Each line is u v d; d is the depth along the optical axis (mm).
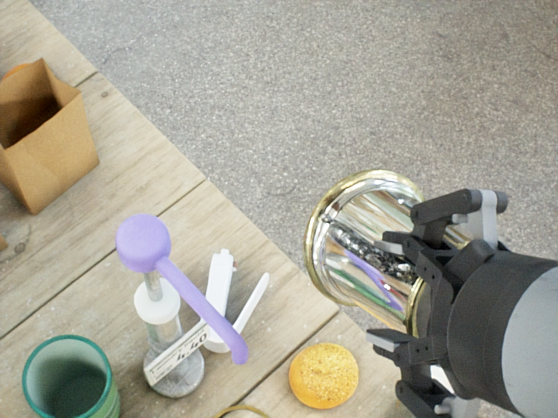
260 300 922
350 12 2342
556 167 2109
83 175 987
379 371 887
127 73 2197
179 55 2235
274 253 952
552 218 2032
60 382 846
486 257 394
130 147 1016
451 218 432
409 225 527
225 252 905
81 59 1082
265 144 2102
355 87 2206
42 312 902
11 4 1128
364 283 536
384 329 506
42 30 1105
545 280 336
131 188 987
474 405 412
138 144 1019
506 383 337
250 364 885
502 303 346
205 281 931
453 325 371
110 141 1019
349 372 853
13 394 853
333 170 2072
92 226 959
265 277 895
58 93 922
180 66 2216
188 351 798
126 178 994
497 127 2163
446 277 412
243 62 2232
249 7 2334
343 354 862
